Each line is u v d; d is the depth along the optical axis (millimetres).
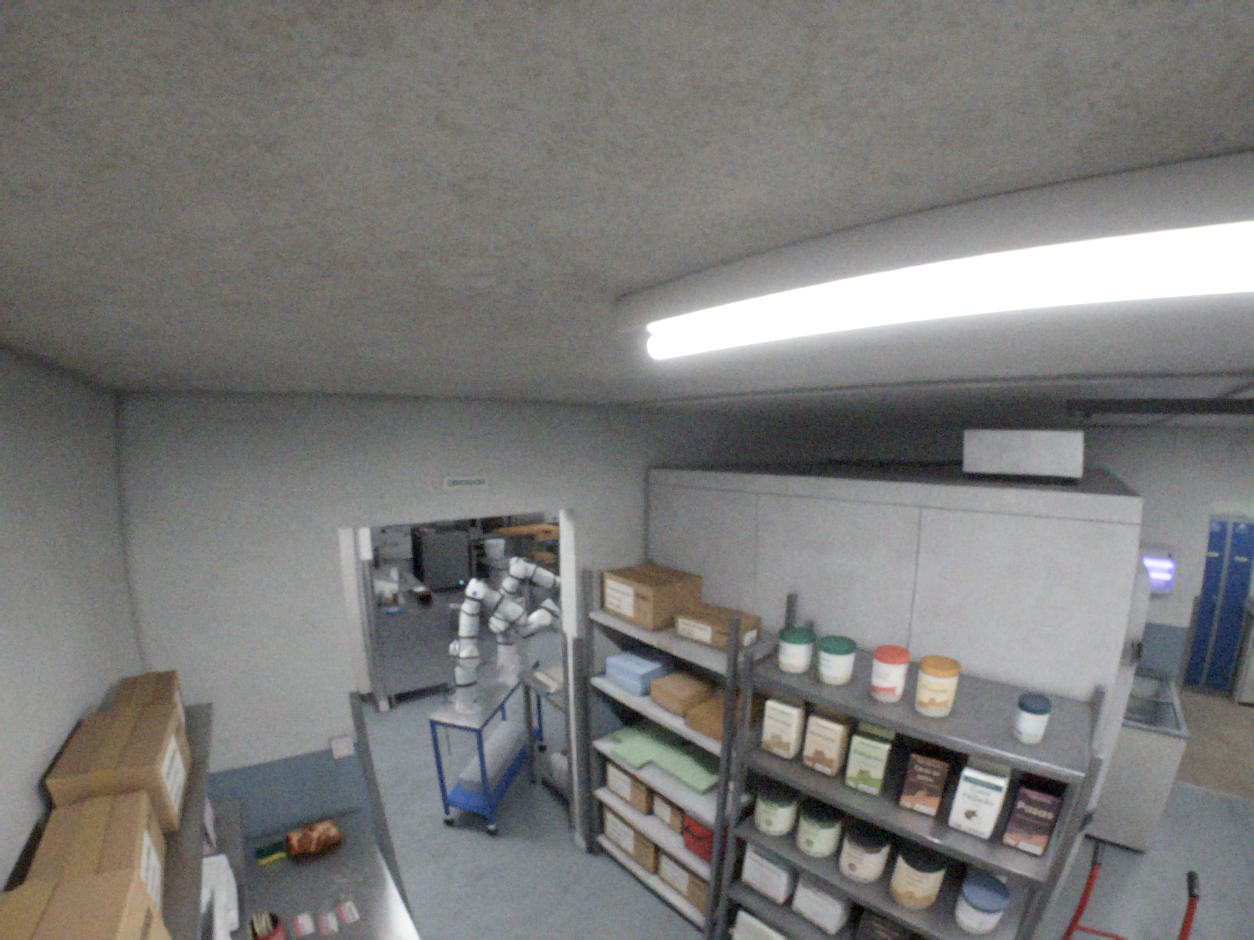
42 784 472
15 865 349
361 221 357
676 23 172
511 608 2673
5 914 224
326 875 1239
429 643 4152
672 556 2453
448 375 1295
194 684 1264
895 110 218
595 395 1926
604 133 264
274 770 1424
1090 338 629
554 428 2209
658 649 2555
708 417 2886
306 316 620
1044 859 872
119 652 969
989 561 1342
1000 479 1701
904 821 1145
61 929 238
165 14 118
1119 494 1061
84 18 104
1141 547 2376
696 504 2319
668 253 469
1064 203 248
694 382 1511
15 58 106
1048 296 295
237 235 340
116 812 469
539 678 2971
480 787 2640
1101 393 1218
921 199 315
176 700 840
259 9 132
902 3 143
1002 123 207
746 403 2238
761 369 1219
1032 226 268
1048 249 268
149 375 921
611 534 2451
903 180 292
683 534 2391
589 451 2341
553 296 616
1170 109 152
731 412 2875
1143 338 576
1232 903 1190
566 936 1819
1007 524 1299
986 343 759
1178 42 114
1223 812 1709
